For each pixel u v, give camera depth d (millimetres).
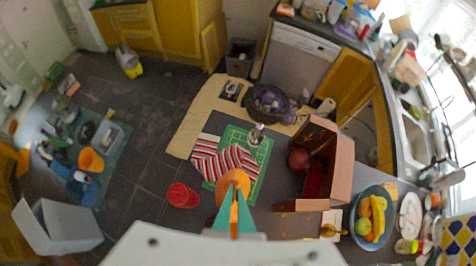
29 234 355
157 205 1263
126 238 65
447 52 401
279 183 534
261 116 1530
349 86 1368
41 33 1241
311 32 1132
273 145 592
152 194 1300
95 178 1274
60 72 1893
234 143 547
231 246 78
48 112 1531
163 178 1373
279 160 569
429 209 442
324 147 482
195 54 1747
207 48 1657
